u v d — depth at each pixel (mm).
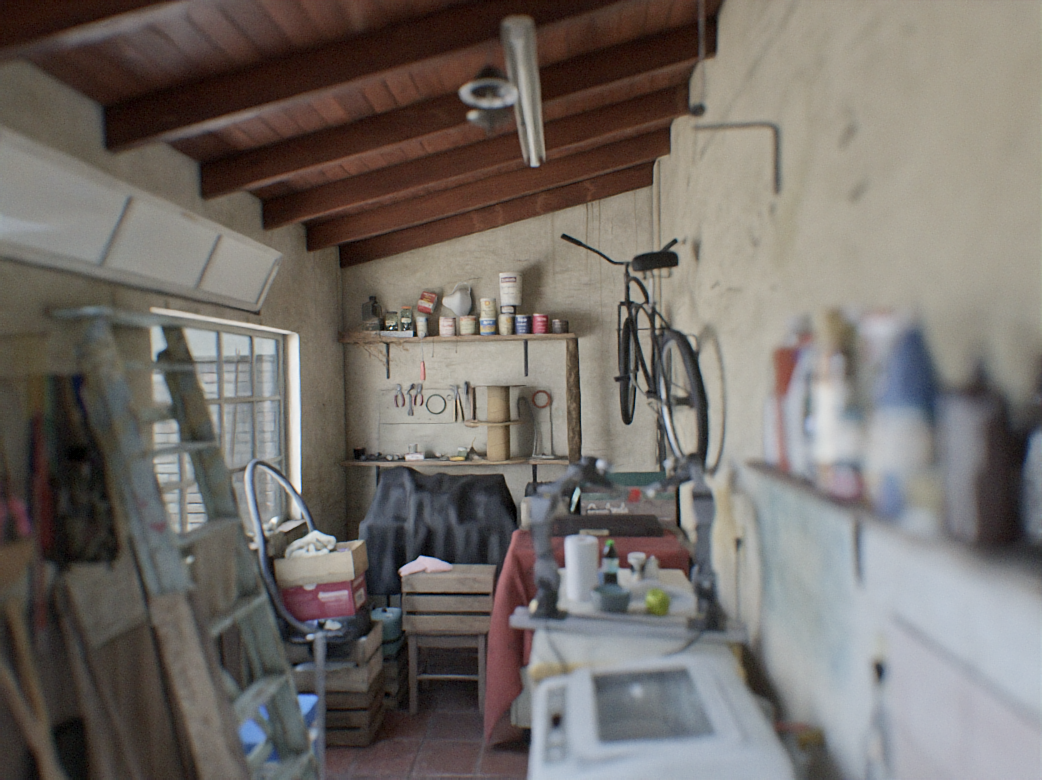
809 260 1808
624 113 3481
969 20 1109
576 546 2751
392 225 4192
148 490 2119
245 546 2529
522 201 4743
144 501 2120
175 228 2667
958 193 1137
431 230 4791
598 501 3896
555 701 1879
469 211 4771
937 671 1206
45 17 1773
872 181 1443
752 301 2351
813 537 1813
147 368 2261
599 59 2883
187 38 2139
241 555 2531
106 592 2374
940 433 951
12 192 1941
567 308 4789
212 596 2304
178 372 2540
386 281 4879
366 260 4829
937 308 1201
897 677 1351
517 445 4806
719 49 2807
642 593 2759
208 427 2534
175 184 2827
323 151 2972
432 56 2319
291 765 2428
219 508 2535
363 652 3407
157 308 2689
